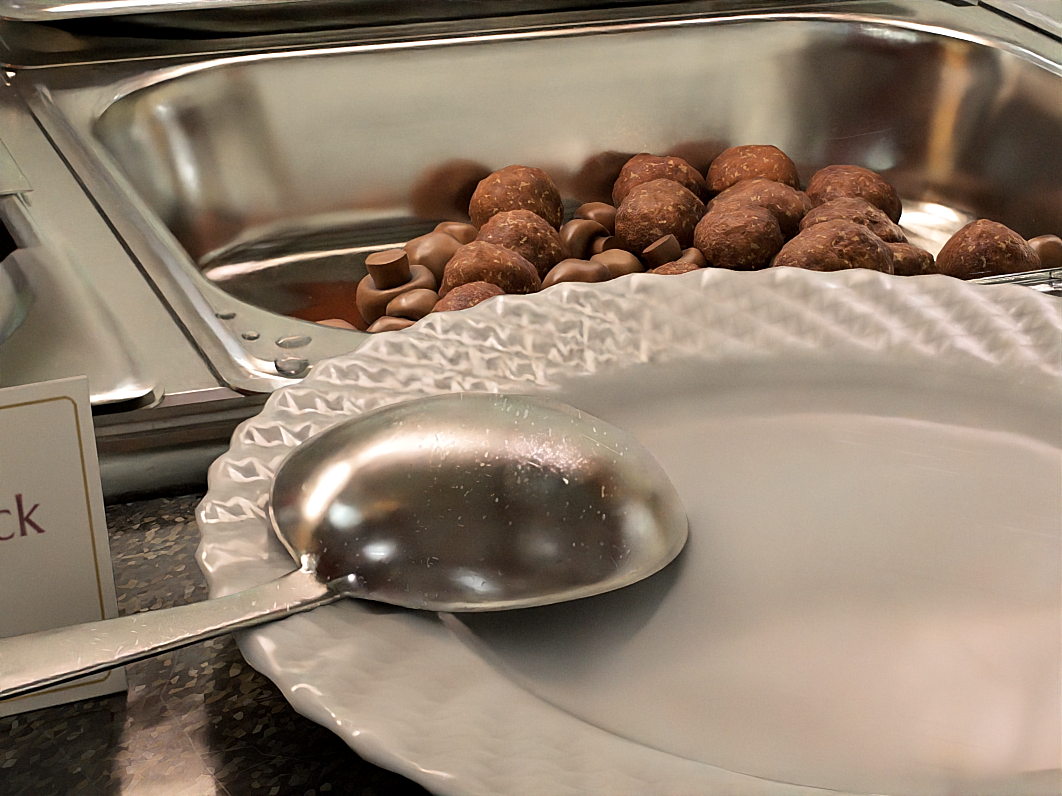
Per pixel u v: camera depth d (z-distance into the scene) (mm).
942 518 473
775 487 484
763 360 526
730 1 834
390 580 413
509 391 503
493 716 385
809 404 519
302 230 767
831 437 507
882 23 818
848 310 543
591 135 800
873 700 408
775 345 530
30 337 537
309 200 767
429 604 413
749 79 818
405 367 505
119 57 756
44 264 579
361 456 431
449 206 785
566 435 448
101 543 415
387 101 774
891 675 416
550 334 528
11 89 726
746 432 508
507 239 722
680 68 809
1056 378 518
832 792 367
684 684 412
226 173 751
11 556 408
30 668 353
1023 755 393
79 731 407
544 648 422
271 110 760
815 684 413
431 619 415
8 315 558
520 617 432
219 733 408
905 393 522
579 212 766
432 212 783
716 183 788
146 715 412
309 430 473
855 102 820
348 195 772
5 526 407
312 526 421
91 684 416
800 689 411
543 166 795
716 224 733
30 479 408
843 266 676
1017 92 785
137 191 636
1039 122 773
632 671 415
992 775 387
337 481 427
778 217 753
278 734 408
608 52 799
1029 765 391
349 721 372
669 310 541
